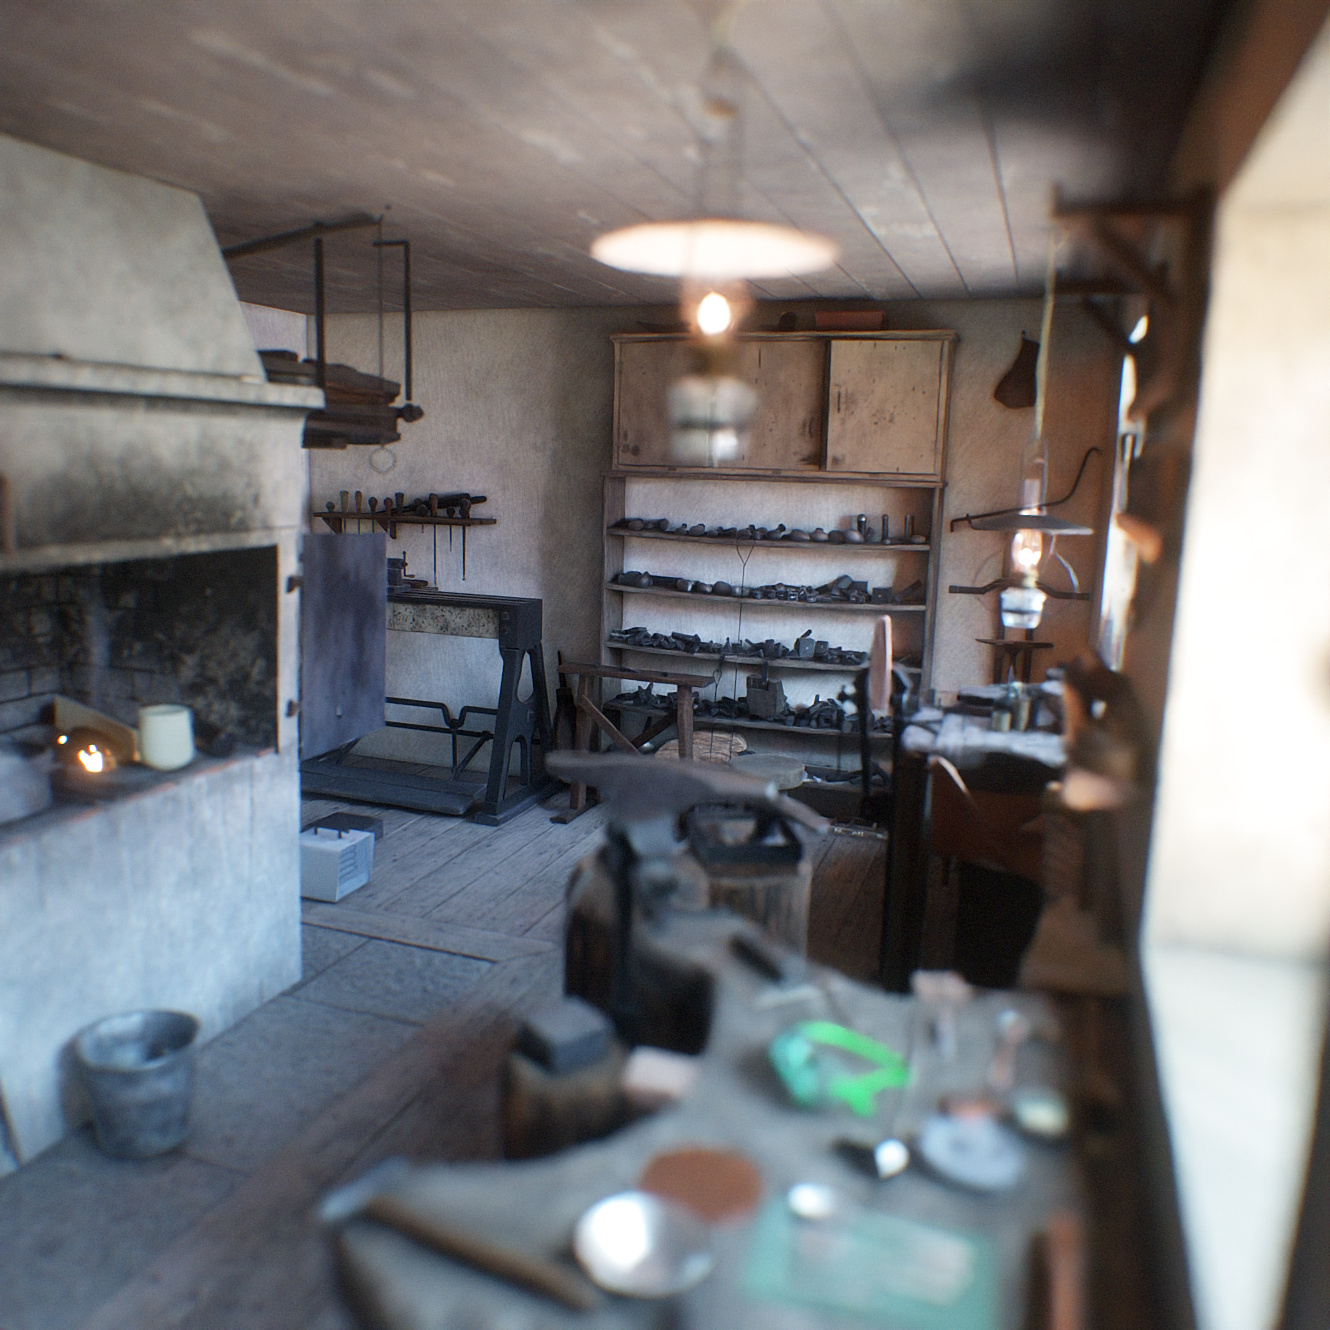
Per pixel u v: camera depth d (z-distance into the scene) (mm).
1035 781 3276
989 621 4988
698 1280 1215
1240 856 1589
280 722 3384
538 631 5388
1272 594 1522
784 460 4936
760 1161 1430
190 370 2962
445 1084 3005
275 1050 3149
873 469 4770
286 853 3463
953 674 5080
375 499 5828
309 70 2127
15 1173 2557
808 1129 1503
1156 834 1634
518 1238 1273
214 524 3038
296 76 2164
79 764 3347
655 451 5098
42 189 2646
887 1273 1221
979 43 1902
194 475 2951
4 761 2680
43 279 2574
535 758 5899
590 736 5766
